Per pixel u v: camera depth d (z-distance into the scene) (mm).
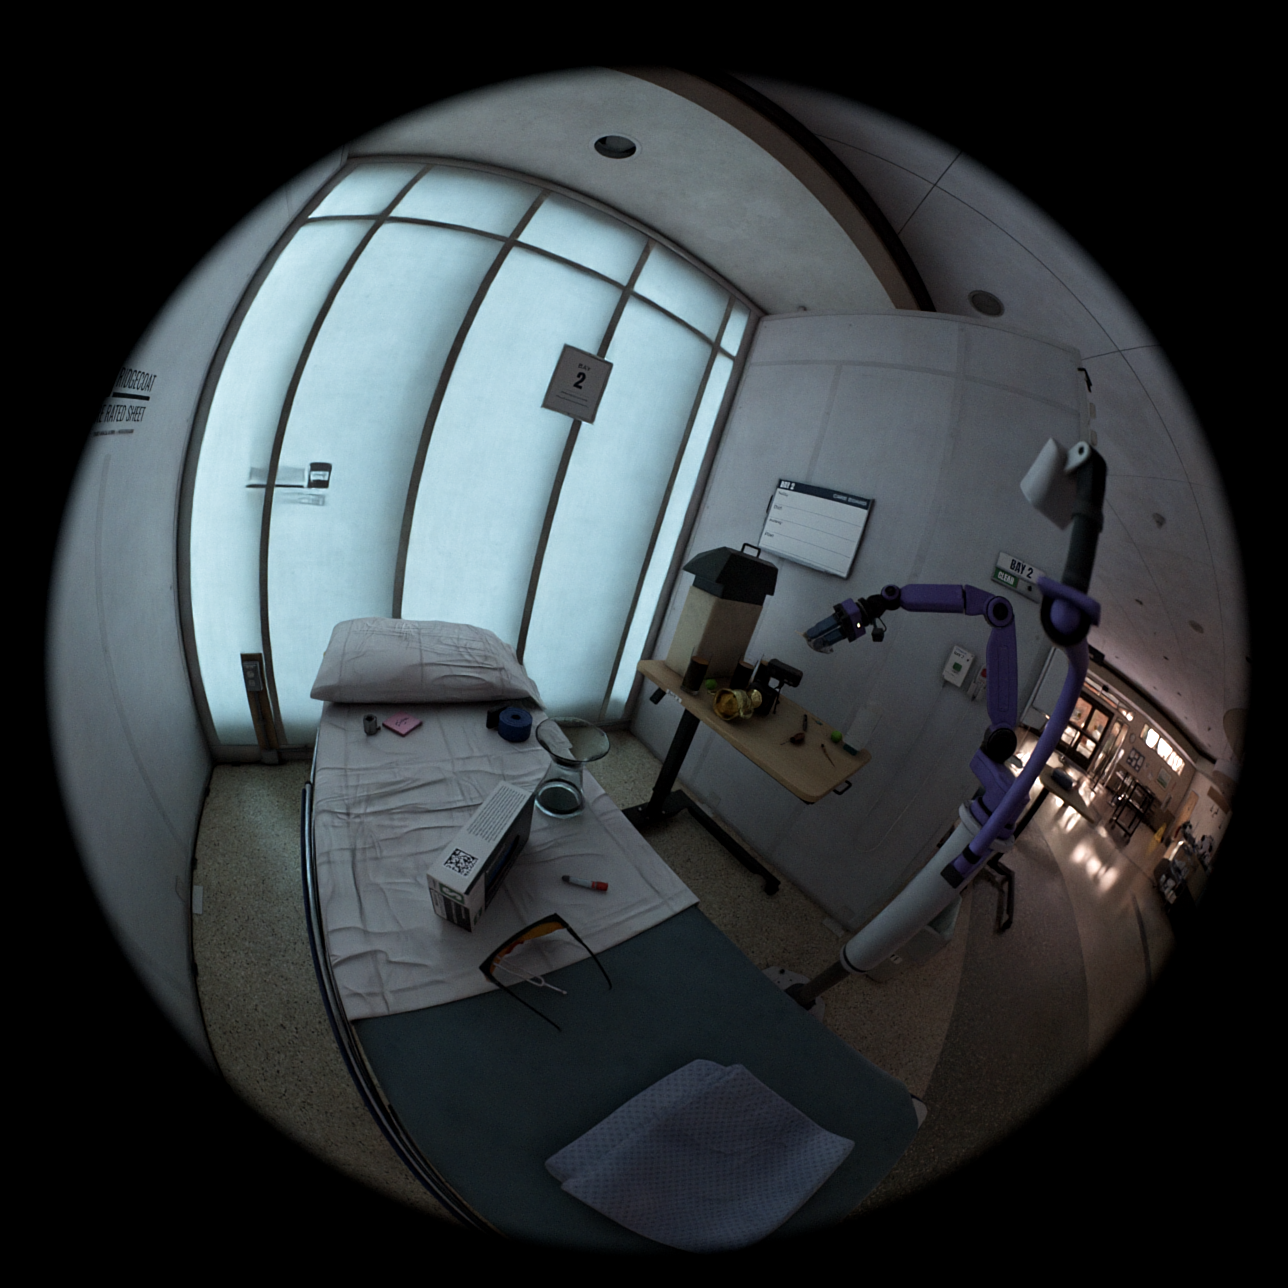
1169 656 1642
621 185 605
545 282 927
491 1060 253
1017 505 789
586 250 899
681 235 950
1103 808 3374
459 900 401
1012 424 719
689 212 760
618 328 1206
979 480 888
